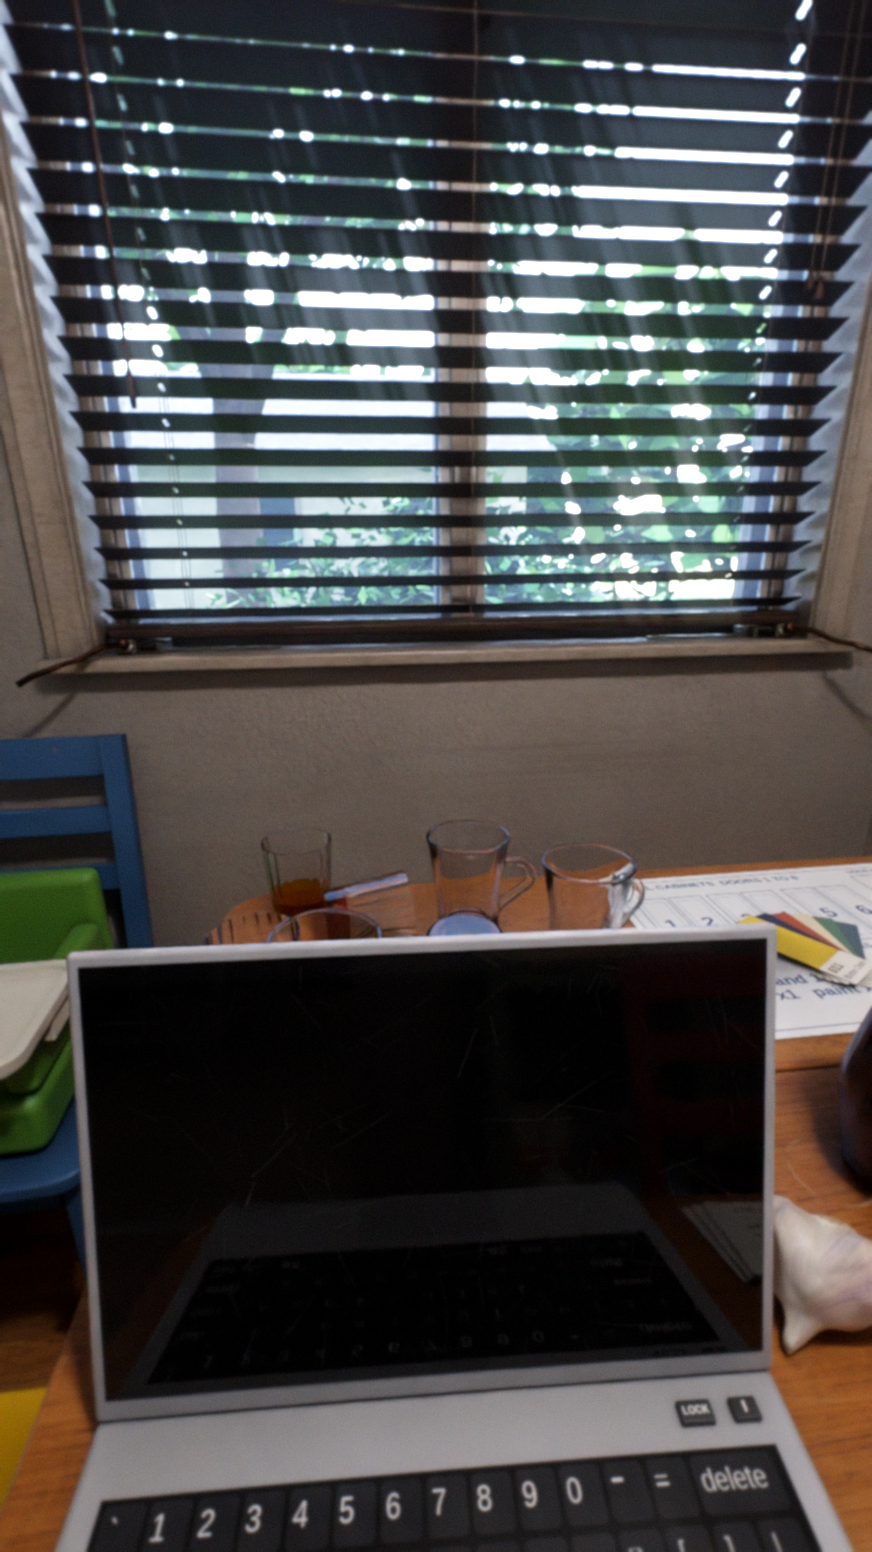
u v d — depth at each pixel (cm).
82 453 97.5
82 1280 110.7
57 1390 32.8
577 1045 30.0
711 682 116.7
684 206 95.6
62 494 95.4
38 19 84.4
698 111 95.2
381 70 87.8
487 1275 30.6
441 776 116.7
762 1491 27.8
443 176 93.7
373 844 119.5
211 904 119.7
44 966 84.5
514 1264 30.6
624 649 109.2
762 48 91.6
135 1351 30.0
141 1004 28.7
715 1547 26.3
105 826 107.8
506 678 112.3
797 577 117.4
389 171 92.6
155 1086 29.1
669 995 30.0
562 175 94.5
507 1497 27.7
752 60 93.0
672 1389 31.3
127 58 85.2
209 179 88.0
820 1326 33.6
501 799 119.4
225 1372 30.3
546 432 105.6
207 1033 29.0
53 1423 31.6
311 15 85.1
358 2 84.1
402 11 85.2
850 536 109.7
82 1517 27.4
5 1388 96.6
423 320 97.5
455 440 107.9
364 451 100.5
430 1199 30.2
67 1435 31.2
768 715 119.9
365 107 88.2
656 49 91.0
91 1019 28.7
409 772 115.8
